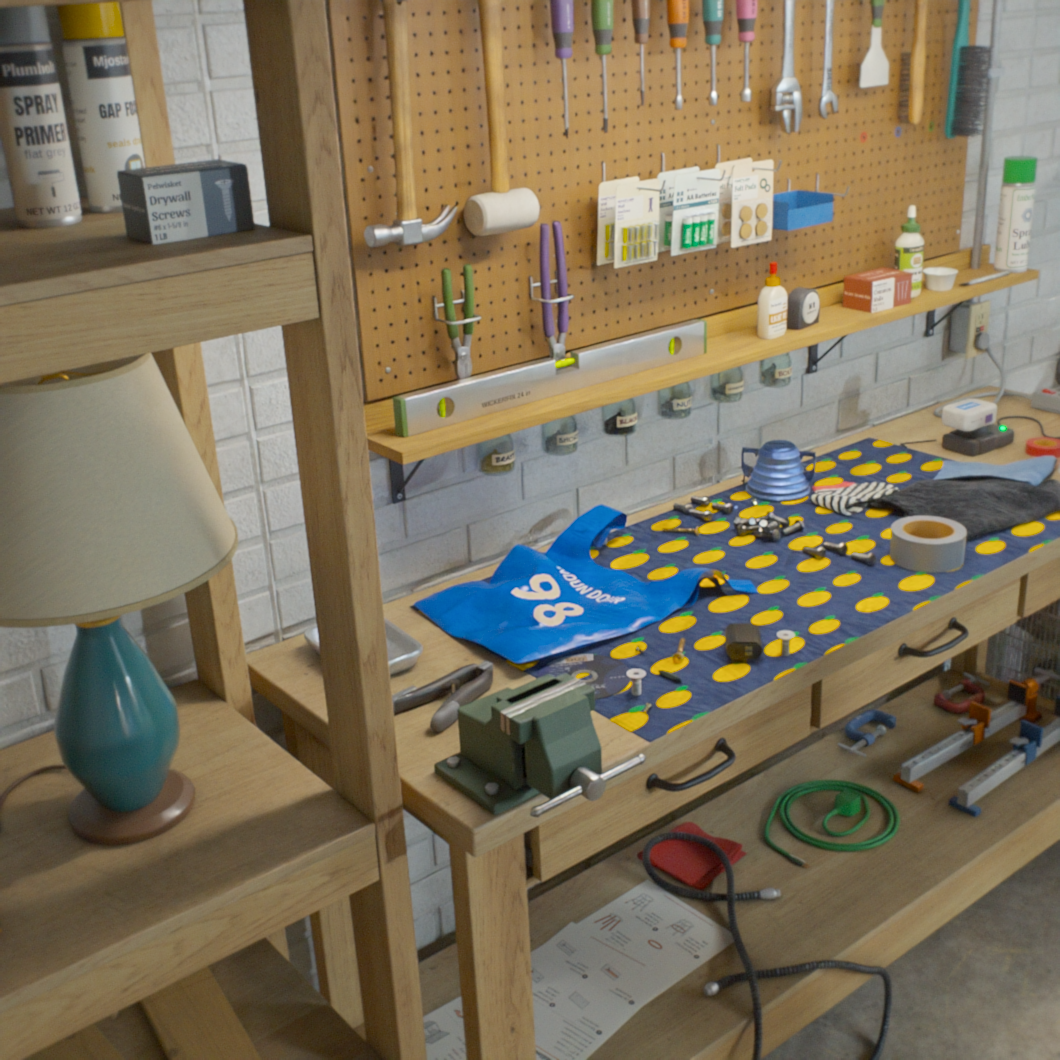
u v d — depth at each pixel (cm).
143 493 129.4
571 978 214.2
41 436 124.4
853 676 194.4
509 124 189.7
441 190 185.3
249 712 178.6
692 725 164.1
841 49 229.3
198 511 135.4
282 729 197.0
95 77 136.5
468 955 161.9
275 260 122.1
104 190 140.9
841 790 259.8
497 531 212.7
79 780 145.9
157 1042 170.6
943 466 241.7
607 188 199.4
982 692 288.5
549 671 176.8
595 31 190.3
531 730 142.7
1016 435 257.3
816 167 233.5
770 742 185.6
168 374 160.6
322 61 119.4
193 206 123.5
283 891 143.2
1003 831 245.8
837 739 277.7
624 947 220.7
